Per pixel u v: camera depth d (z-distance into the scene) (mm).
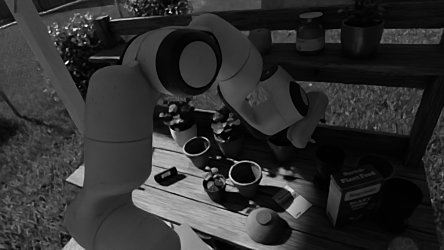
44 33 1396
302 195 887
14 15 1310
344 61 715
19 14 1287
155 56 379
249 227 790
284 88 687
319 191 887
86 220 433
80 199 428
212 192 876
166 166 1124
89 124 379
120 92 371
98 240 418
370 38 657
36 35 1360
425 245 680
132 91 380
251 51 510
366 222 766
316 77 912
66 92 1560
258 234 766
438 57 648
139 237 398
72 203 481
